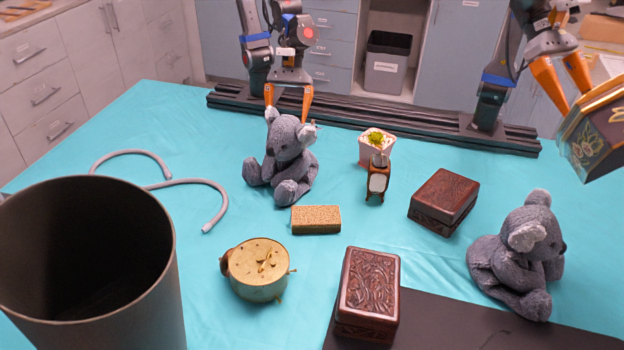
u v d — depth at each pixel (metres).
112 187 0.592
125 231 0.638
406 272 0.847
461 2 2.494
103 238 0.645
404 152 1.178
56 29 1.907
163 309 0.498
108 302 0.667
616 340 0.743
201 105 1.337
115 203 0.608
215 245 0.882
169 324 0.536
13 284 0.539
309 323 0.748
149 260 0.660
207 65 3.157
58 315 0.623
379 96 3.013
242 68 3.104
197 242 0.886
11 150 1.788
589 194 1.066
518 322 0.763
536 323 0.763
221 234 0.907
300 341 0.720
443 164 1.141
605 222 0.987
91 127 1.212
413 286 0.820
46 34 1.859
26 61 1.784
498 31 2.544
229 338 0.719
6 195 0.958
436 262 0.870
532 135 1.211
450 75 2.776
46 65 1.888
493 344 0.727
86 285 0.666
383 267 0.767
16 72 1.747
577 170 0.726
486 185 1.077
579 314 0.786
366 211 0.983
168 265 0.470
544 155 1.195
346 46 2.820
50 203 0.587
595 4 2.311
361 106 1.293
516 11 0.730
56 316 0.620
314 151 1.164
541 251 0.730
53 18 1.881
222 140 1.188
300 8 0.994
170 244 0.567
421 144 1.214
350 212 0.978
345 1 2.644
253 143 1.183
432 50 2.704
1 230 0.534
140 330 0.475
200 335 0.722
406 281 0.829
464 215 0.970
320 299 0.788
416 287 0.819
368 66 2.931
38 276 0.591
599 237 0.947
